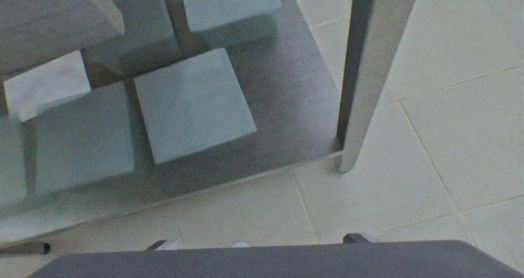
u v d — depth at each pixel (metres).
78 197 0.698
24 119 0.790
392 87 0.899
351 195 0.821
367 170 0.835
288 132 0.664
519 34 0.885
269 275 0.066
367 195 0.815
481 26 0.911
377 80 0.382
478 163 0.795
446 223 0.763
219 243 0.838
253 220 0.843
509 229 0.737
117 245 0.884
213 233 0.850
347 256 0.073
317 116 0.664
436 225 0.766
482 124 0.823
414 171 0.814
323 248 0.078
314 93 0.682
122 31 0.186
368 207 0.805
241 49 0.751
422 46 0.922
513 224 0.739
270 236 0.822
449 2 0.954
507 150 0.793
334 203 0.822
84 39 0.184
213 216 0.864
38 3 0.156
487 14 0.920
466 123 0.831
